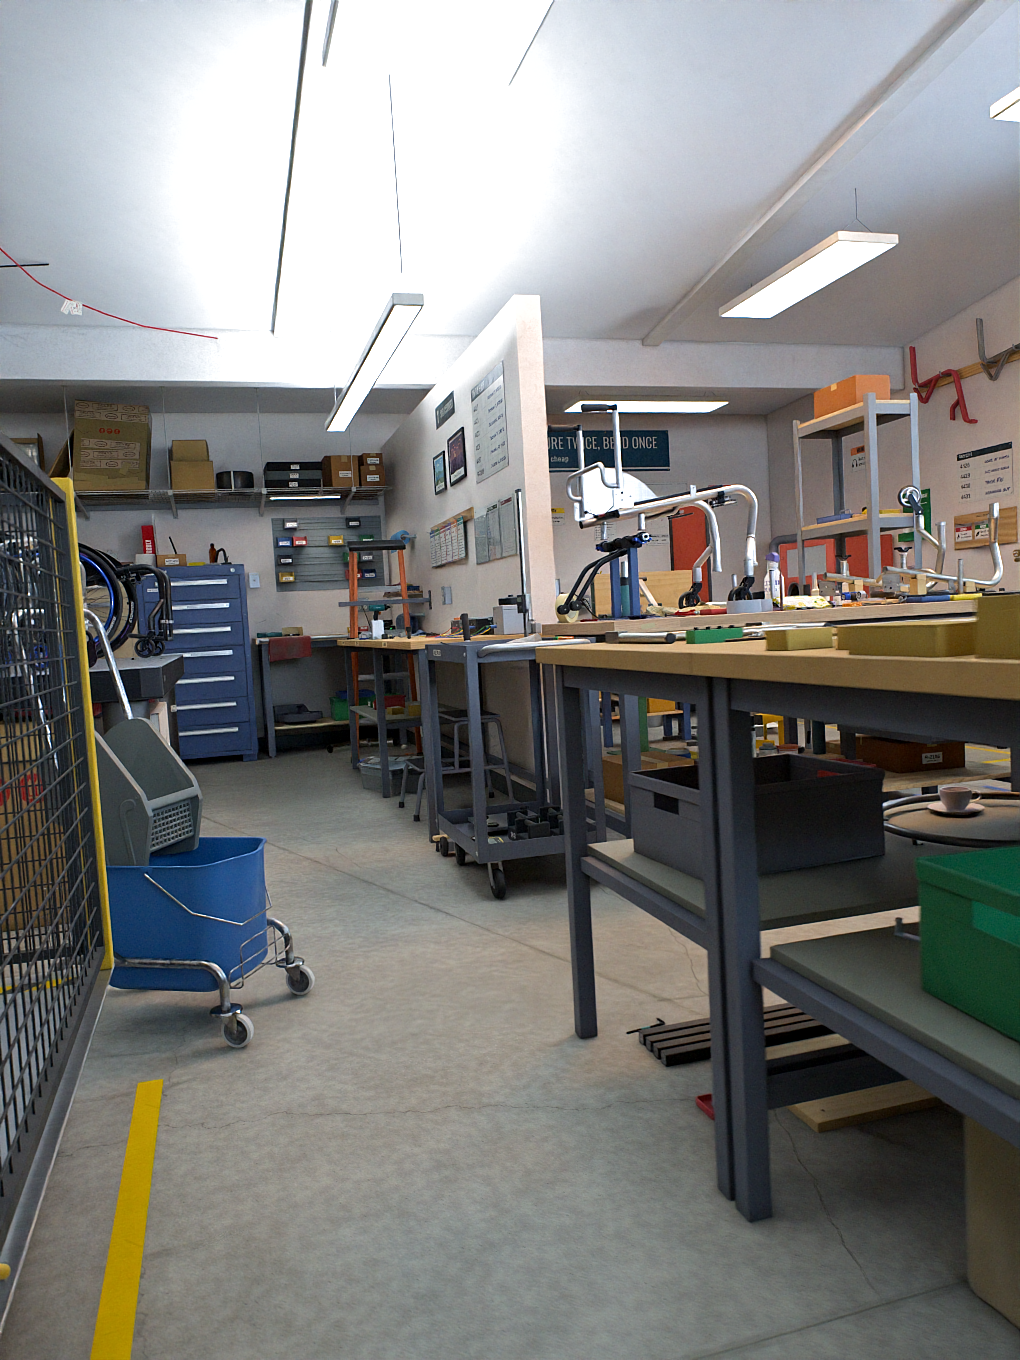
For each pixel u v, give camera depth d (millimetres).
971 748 5979
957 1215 1490
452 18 2949
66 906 1666
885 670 1050
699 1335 1274
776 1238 1461
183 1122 1915
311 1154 1771
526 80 3995
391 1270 1438
